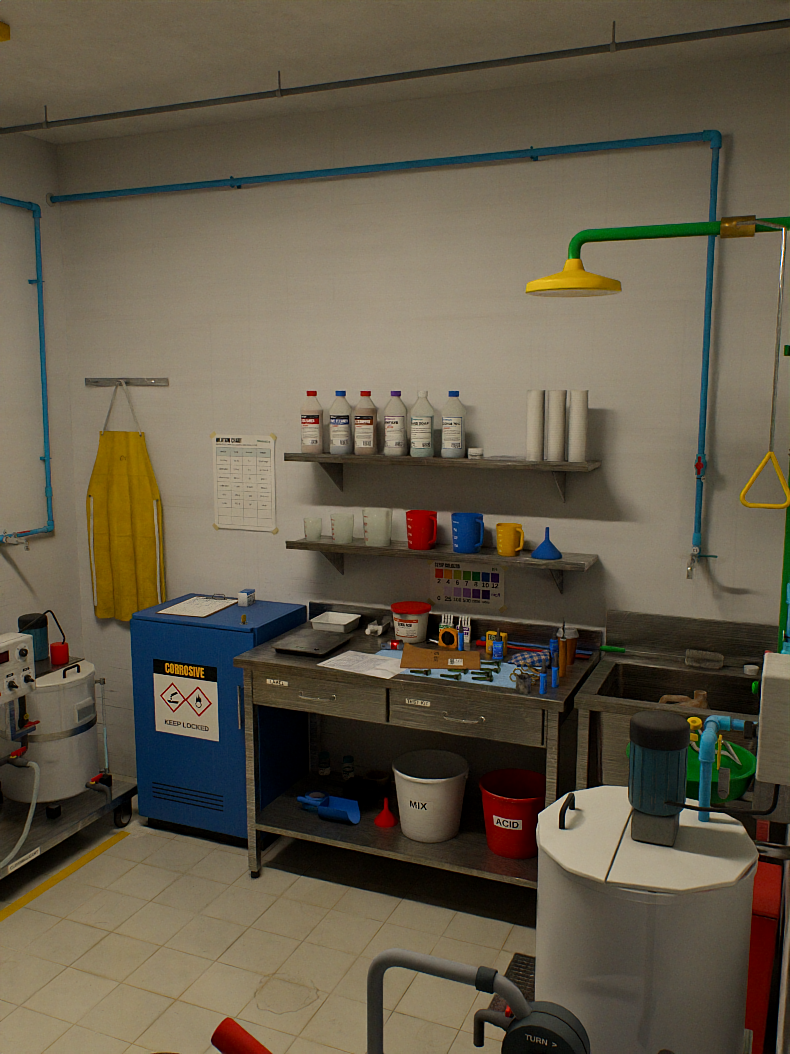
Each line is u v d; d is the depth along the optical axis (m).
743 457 3.166
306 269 3.701
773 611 3.198
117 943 3.110
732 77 3.017
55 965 2.993
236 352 3.878
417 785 3.271
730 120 3.037
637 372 3.262
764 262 3.057
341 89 3.318
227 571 4.049
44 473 4.133
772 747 1.495
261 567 3.979
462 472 3.566
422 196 3.474
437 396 3.562
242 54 2.963
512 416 3.459
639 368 3.258
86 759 3.755
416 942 3.114
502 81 3.231
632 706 2.873
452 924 3.218
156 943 3.110
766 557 3.183
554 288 2.420
